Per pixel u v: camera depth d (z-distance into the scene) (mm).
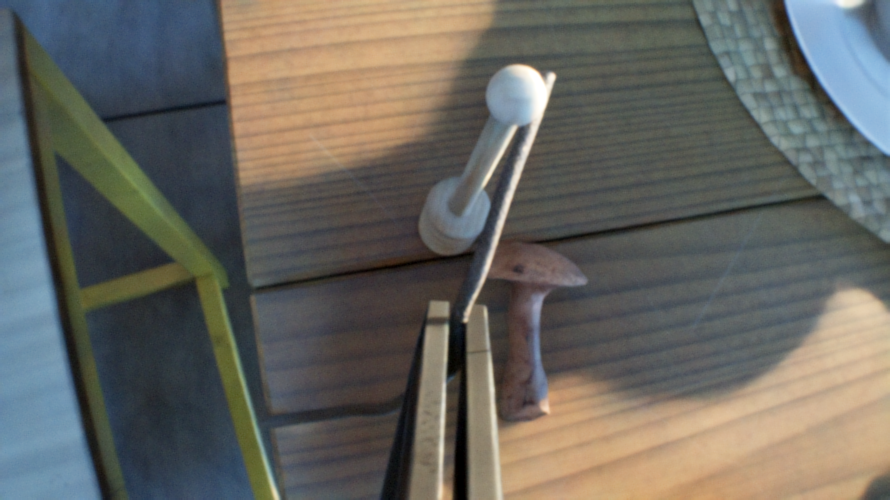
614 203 255
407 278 238
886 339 258
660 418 238
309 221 239
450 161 251
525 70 140
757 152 269
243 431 796
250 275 232
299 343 228
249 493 901
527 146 148
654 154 262
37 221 289
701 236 257
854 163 269
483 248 147
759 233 261
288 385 225
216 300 828
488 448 109
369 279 237
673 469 234
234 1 255
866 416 249
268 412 223
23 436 266
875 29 275
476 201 221
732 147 268
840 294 259
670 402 240
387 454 223
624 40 273
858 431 247
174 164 995
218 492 896
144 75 1021
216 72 1038
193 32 1049
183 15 1053
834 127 271
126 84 1014
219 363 811
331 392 226
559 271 212
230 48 250
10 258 283
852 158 269
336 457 221
